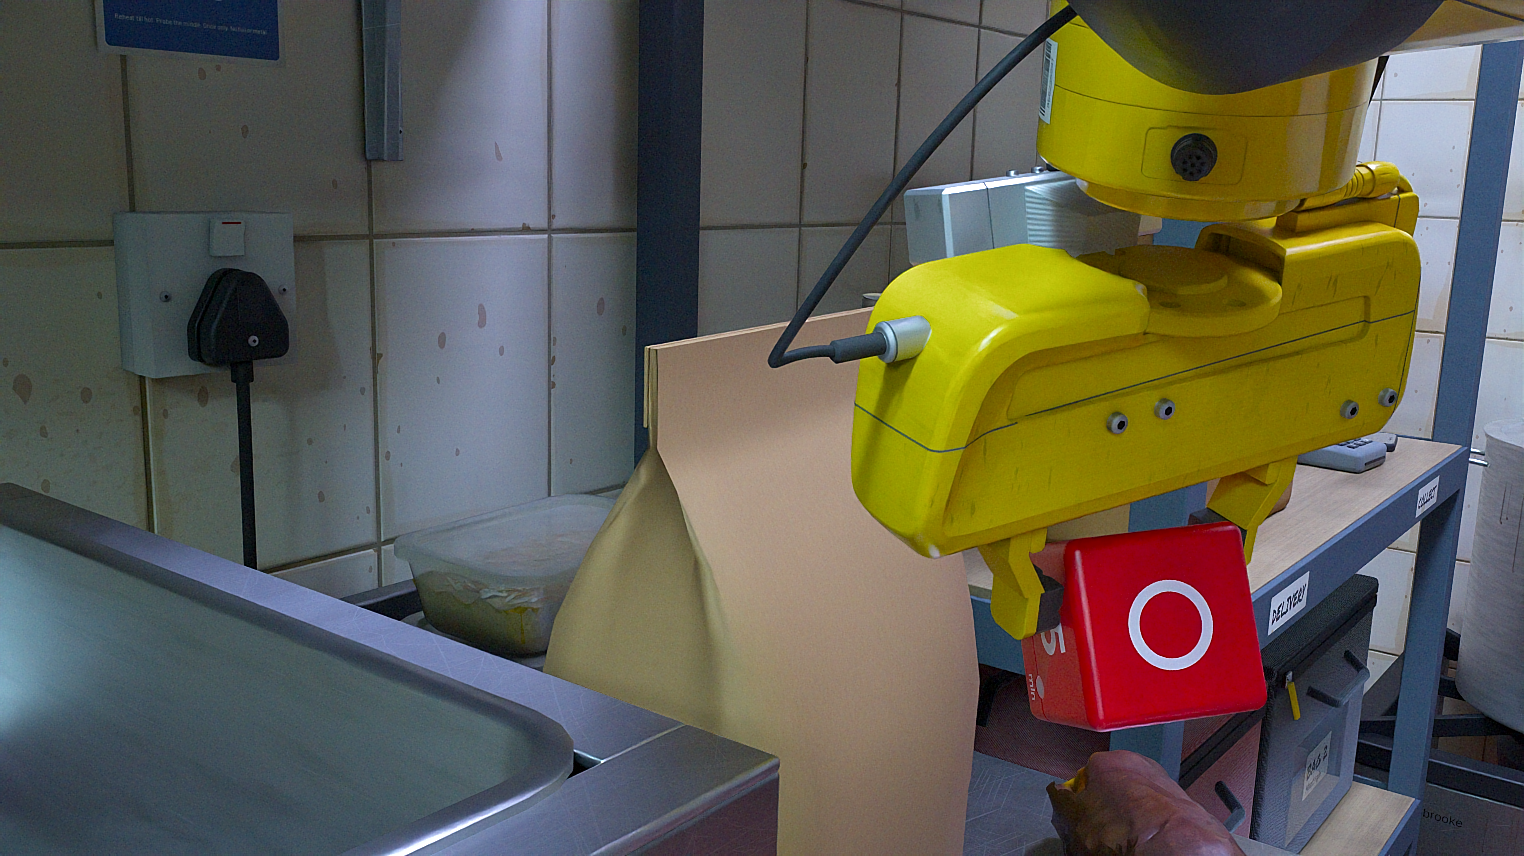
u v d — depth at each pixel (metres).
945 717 0.600
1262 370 0.412
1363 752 1.896
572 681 0.505
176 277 0.716
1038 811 0.728
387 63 0.824
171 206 0.746
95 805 0.419
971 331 0.350
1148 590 0.419
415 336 0.891
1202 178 0.346
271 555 0.828
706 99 1.087
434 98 0.876
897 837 0.567
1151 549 0.421
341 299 0.841
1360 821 1.504
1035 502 0.386
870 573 0.555
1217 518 0.463
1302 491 1.237
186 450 0.773
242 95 0.769
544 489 1.005
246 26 0.763
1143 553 0.420
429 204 0.885
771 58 1.146
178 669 0.387
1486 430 1.969
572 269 0.996
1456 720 1.939
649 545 0.493
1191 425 0.406
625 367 1.056
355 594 0.863
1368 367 0.437
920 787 0.582
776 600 0.490
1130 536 0.422
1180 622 0.419
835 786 0.506
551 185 0.969
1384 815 1.520
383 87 0.827
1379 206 0.429
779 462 0.529
